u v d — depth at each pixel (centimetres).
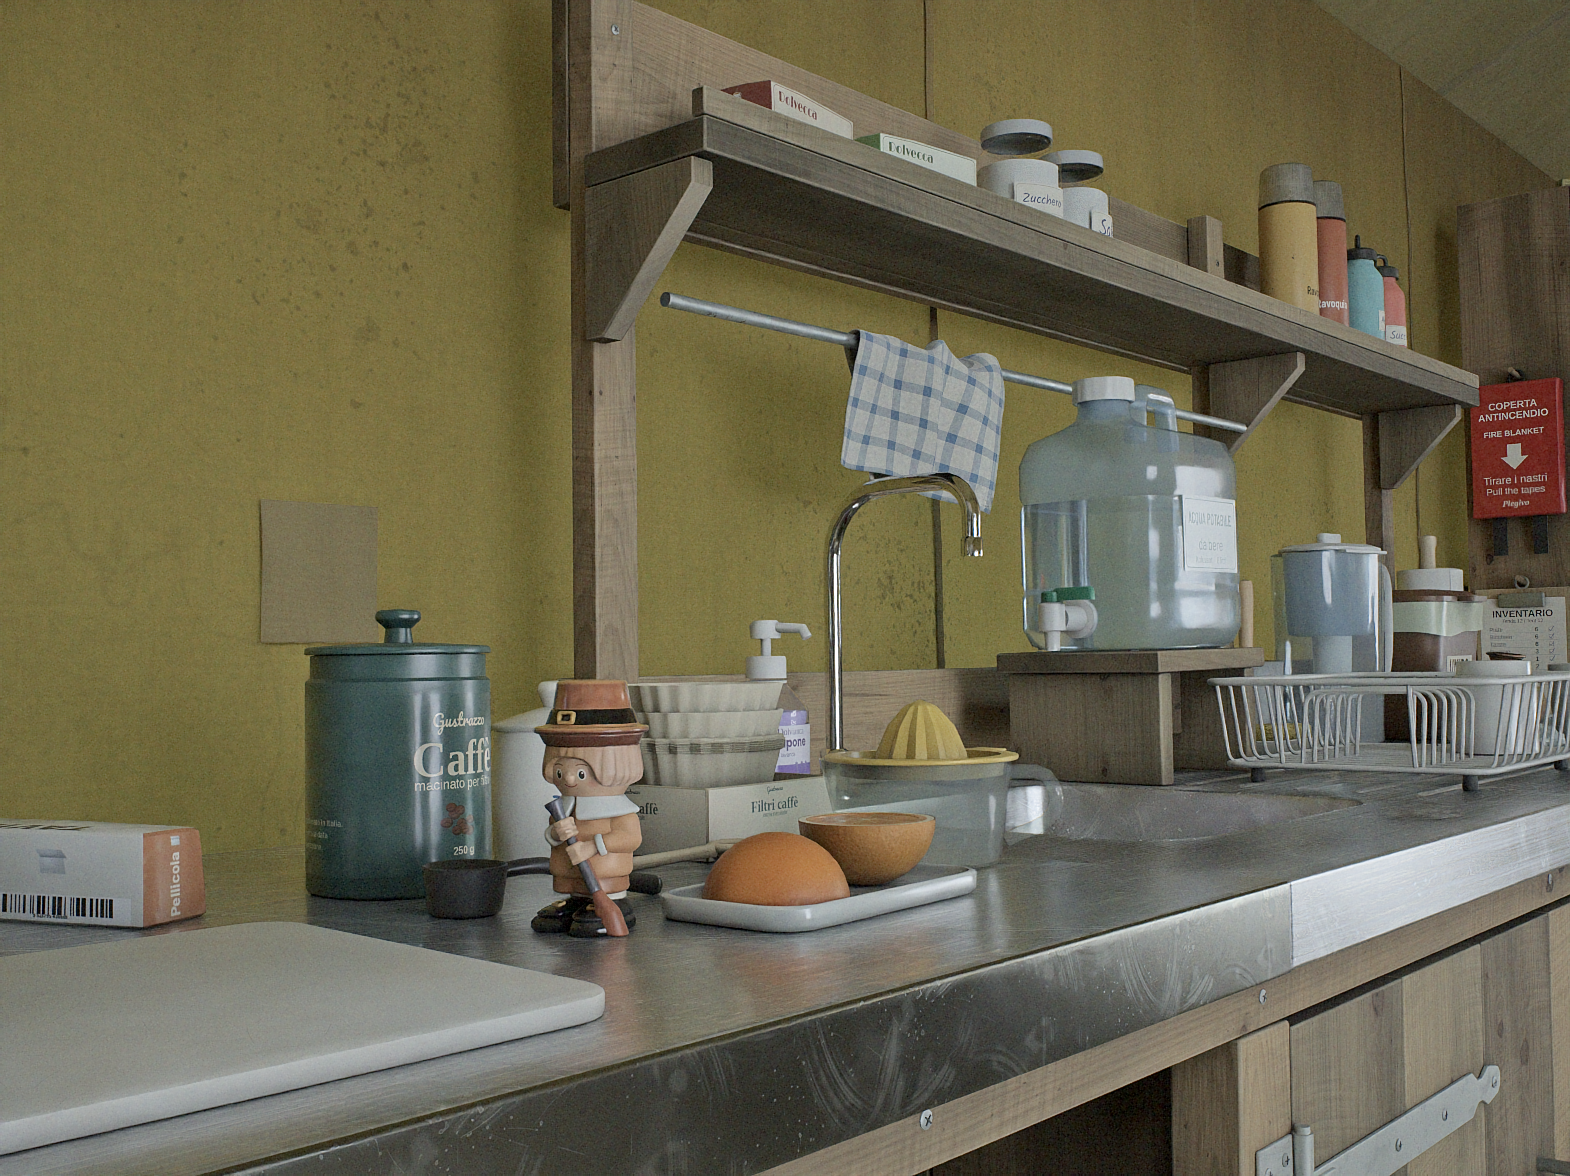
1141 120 217.7
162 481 109.7
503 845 93.7
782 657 123.4
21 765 101.9
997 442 153.8
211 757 111.9
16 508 102.2
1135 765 147.3
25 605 102.3
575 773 71.6
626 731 71.6
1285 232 204.9
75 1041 48.2
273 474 116.4
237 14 115.6
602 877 71.7
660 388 146.3
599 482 123.6
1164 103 223.2
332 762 82.9
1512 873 113.4
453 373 129.0
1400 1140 102.4
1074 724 151.7
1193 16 230.9
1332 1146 95.5
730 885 73.7
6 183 102.5
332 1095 45.2
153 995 54.8
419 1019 50.8
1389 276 232.2
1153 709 146.2
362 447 122.2
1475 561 293.8
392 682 82.5
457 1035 49.8
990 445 152.5
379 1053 47.7
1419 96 301.7
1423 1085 107.1
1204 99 232.7
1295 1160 90.5
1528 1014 124.7
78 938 71.7
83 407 105.8
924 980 60.6
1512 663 152.5
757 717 101.8
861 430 140.6
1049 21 200.7
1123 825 144.9
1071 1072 73.7
